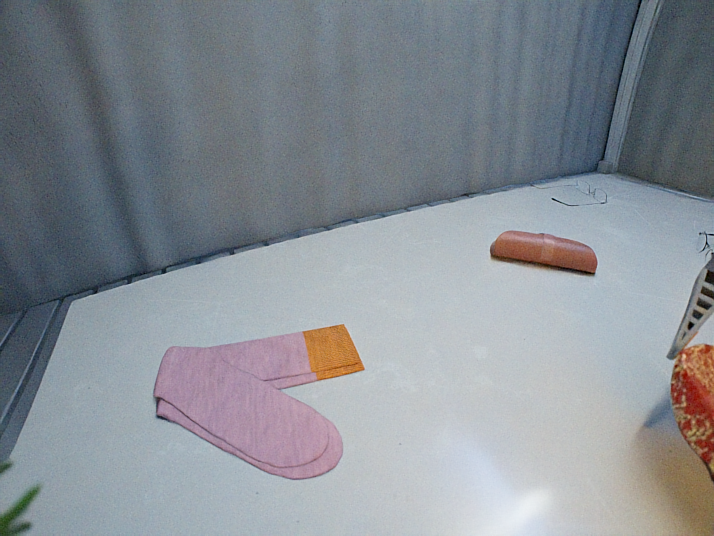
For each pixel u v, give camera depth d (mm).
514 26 625
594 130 920
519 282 443
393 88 574
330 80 520
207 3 392
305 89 511
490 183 795
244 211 555
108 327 391
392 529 197
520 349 335
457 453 243
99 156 416
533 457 232
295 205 596
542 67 706
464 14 564
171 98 426
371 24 505
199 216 523
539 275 456
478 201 725
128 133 418
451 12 552
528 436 248
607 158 980
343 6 474
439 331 368
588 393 277
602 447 230
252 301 432
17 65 327
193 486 223
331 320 393
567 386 287
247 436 258
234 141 497
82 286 474
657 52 797
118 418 273
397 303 416
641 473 208
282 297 438
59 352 349
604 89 861
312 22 461
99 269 475
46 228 416
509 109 720
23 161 369
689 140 793
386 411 282
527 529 188
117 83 383
